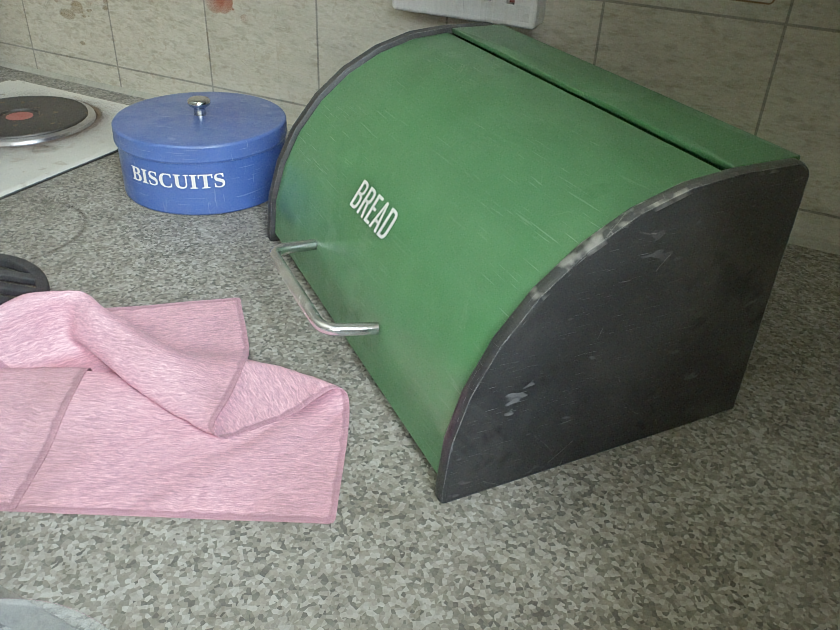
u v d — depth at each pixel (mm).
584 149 437
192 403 462
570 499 428
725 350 461
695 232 396
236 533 399
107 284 600
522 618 363
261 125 717
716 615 368
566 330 391
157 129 696
